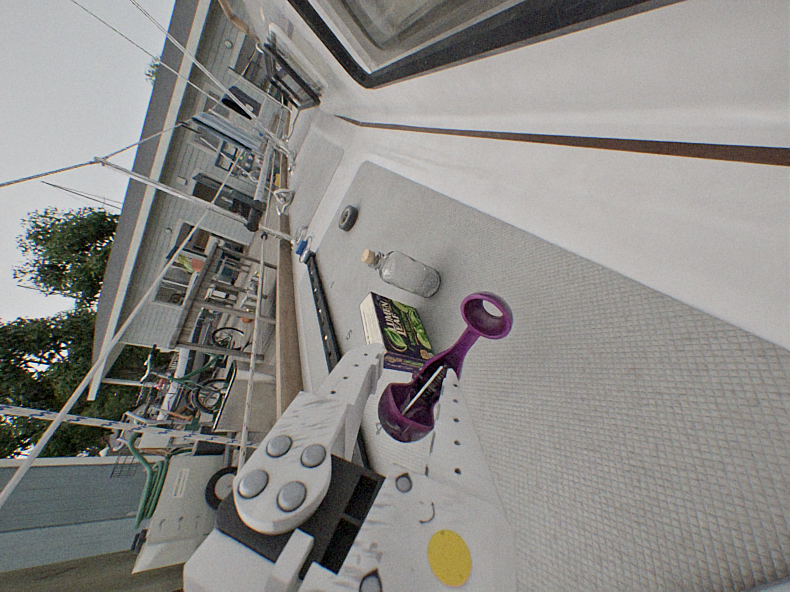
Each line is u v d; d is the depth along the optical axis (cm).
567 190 24.2
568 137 25.7
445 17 23.0
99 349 1042.7
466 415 10.2
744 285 14.5
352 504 7.2
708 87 16.8
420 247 39.3
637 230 19.1
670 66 17.4
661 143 19.6
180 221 907.2
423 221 40.8
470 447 8.8
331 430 7.8
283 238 109.7
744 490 12.5
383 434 33.0
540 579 17.3
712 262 15.7
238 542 6.0
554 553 17.1
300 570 5.6
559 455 18.5
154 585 200.9
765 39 13.6
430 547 5.7
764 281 14.0
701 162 17.5
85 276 1994.5
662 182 18.9
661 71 18.0
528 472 19.6
